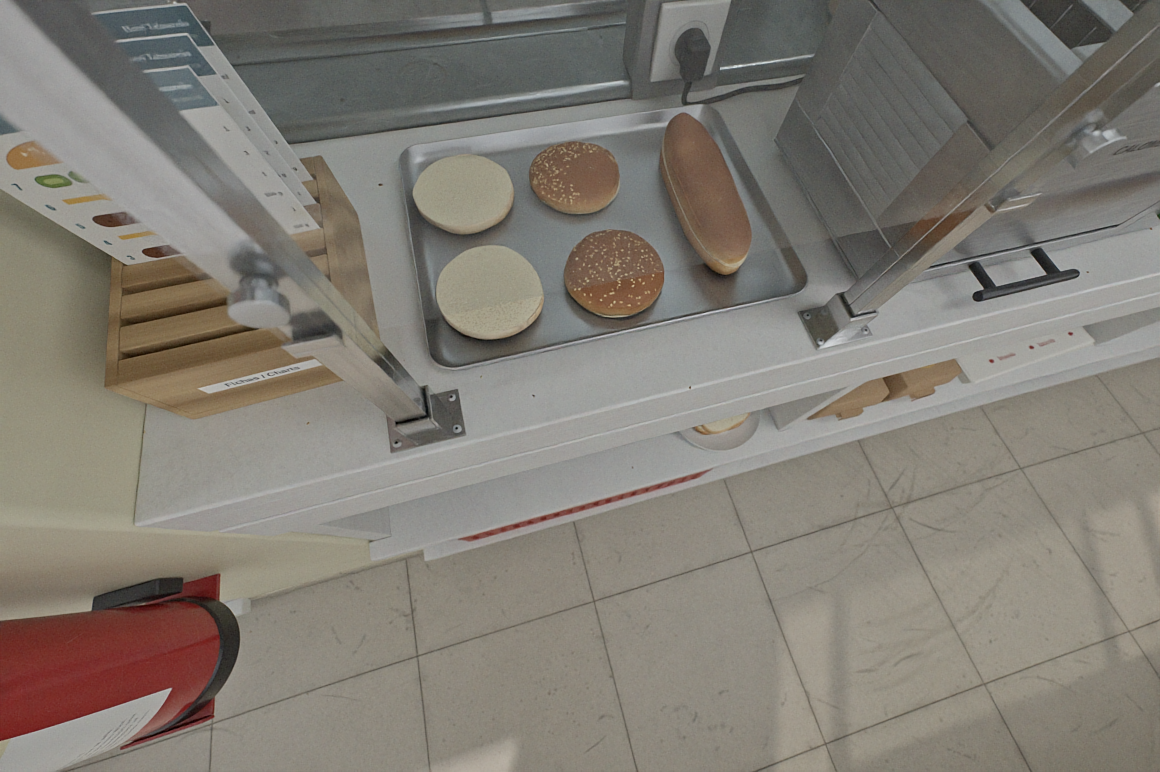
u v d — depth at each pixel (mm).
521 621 1125
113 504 355
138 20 279
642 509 1248
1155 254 541
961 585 1221
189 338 348
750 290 485
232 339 345
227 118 288
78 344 359
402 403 334
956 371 877
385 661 1076
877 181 436
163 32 287
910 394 903
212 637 572
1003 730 1101
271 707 1031
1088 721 1120
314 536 623
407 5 591
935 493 1315
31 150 273
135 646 479
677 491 1273
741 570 1202
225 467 385
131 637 481
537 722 1048
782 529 1250
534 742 1033
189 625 552
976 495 1320
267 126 357
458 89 554
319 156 421
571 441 507
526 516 814
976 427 1403
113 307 350
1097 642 1189
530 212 509
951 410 1289
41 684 391
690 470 864
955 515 1293
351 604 1117
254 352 343
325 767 996
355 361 262
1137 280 528
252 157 316
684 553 1210
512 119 567
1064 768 1080
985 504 1311
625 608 1151
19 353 317
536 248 490
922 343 530
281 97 530
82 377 355
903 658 1145
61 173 289
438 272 471
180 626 540
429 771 1003
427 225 493
